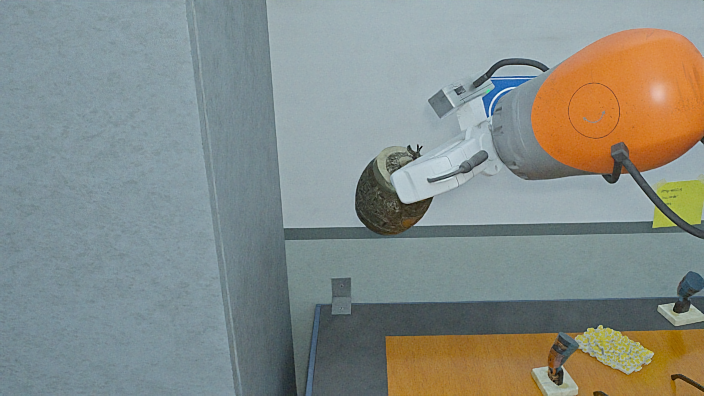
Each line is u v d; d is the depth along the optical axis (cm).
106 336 71.7
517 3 103.0
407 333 115.0
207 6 63.7
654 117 52.6
